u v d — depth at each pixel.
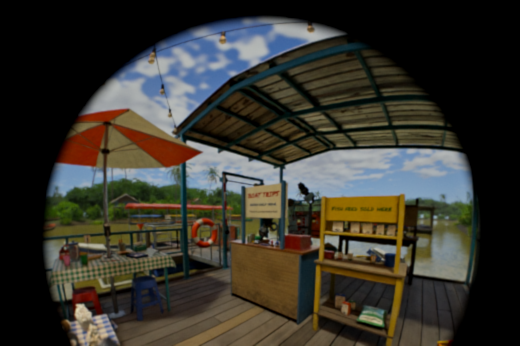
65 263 1.605
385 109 2.444
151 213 40.602
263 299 2.433
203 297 2.809
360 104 2.300
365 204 1.597
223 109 2.913
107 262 1.850
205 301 2.680
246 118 3.251
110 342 0.309
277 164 5.428
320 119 3.286
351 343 1.761
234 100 2.720
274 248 2.249
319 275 1.913
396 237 1.427
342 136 3.950
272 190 2.257
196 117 2.949
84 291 1.738
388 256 1.646
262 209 2.384
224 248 4.233
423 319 2.065
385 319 1.771
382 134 3.459
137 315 2.084
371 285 3.286
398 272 1.433
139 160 2.702
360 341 1.780
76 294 1.642
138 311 2.087
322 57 1.546
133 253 2.224
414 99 1.864
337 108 2.520
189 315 2.282
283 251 2.164
